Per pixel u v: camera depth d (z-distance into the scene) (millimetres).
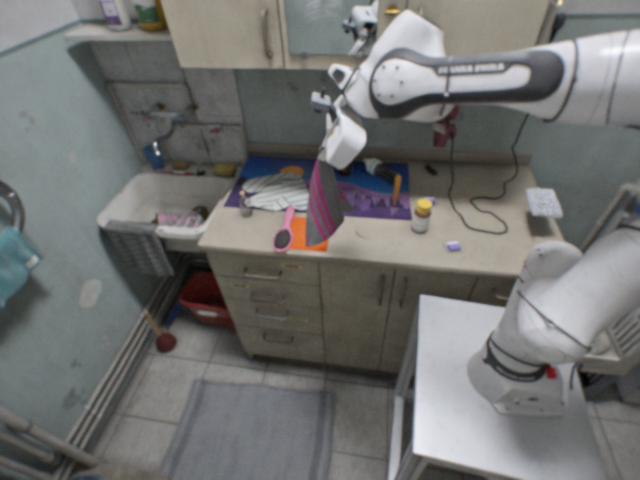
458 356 924
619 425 1512
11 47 1074
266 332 1547
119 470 1442
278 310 1404
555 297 570
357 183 1365
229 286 1341
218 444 1522
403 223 1192
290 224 1212
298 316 1411
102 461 1493
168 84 1394
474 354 909
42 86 1182
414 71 496
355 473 1432
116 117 1524
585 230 1590
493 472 740
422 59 492
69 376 1391
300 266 1187
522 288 654
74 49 1291
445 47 838
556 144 1338
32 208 1182
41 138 1193
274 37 884
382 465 1447
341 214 915
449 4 778
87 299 1448
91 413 1493
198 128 1513
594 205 1494
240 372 1758
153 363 1813
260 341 1615
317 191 832
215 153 1615
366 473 1430
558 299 566
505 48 819
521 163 1398
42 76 1179
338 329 1431
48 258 1257
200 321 1981
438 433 796
